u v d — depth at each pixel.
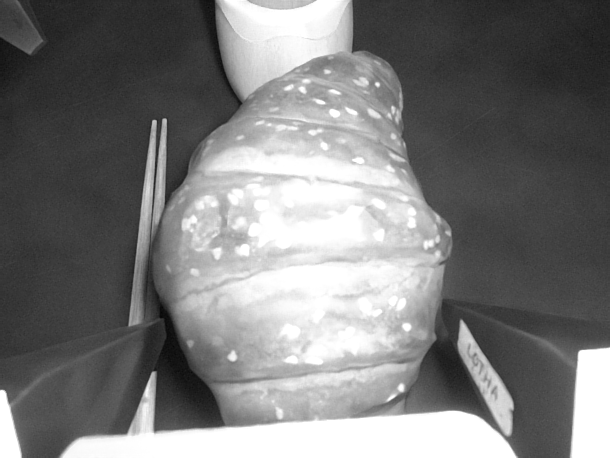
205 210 0.098
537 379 0.070
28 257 0.213
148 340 0.108
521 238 0.222
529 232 0.224
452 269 0.216
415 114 0.247
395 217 0.098
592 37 0.270
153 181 0.225
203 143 0.121
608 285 0.215
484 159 0.238
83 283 0.209
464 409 0.194
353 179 0.100
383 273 0.098
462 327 0.103
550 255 0.220
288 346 0.091
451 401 0.195
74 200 0.224
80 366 0.077
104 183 0.228
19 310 0.204
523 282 0.214
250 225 0.092
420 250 0.102
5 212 0.221
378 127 0.119
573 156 0.240
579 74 0.259
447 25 0.270
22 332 0.201
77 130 0.239
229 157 0.105
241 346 0.094
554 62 0.262
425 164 0.236
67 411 0.072
